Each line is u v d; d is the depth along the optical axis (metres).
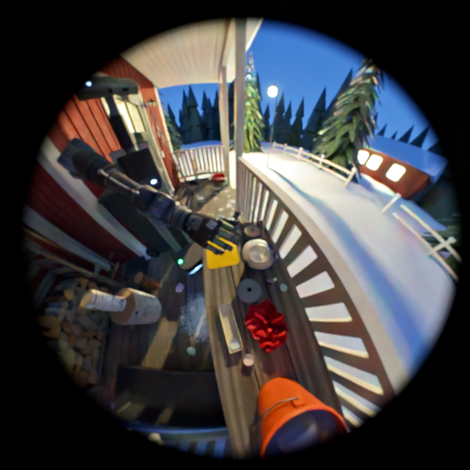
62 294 0.338
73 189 0.345
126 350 0.558
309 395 0.123
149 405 0.308
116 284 0.887
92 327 0.474
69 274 0.511
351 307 0.201
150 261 1.231
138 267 1.121
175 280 1.101
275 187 0.581
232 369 0.239
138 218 0.784
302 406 0.093
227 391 0.191
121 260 1.114
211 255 0.525
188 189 0.283
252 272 0.475
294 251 0.504
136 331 0.695
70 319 0.328
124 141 0.255
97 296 0.377
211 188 2.538
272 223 0.696
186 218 0.246
